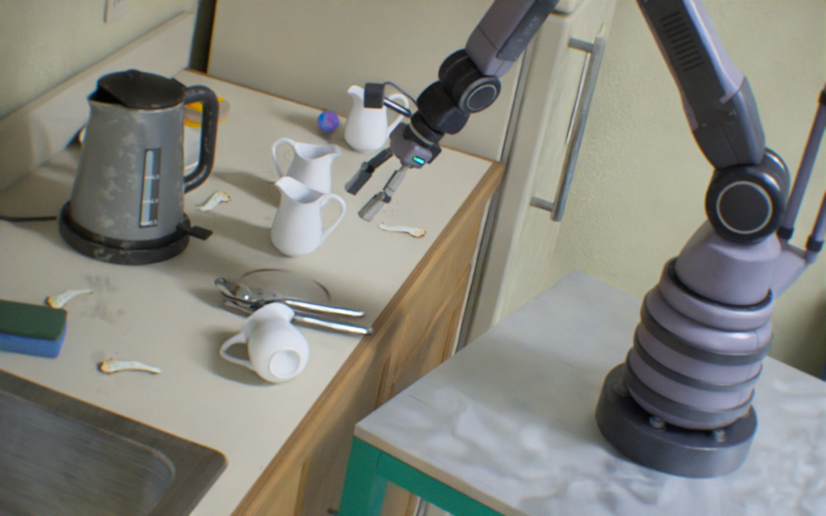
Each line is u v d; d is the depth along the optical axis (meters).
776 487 1.775
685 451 1.741
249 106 2.464
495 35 1.685
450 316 2.529
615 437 1.786
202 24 2.630
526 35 1.690
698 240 1.705
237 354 1.784
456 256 2.363
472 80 1.709
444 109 1.731
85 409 1.616
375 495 1.769
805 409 1.957
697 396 1.730
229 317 1.856
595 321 2.067
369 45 2.495
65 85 2.152
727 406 1.746
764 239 1.672
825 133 3.078
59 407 1.610
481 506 1.671
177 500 1.509
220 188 2.172
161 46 2.431
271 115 2.448
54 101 2.110
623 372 1.809
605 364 1.966
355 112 2.352
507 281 2.604
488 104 1.748
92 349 1.730
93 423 1.597
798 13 2.995
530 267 2.871
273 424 1.669
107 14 2.227
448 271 2.333
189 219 2.020
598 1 2.650
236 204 2.136
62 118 2.153
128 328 1.787
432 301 2.275
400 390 2.232
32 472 1.640
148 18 2.392
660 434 1.751
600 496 1.693
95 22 2.205
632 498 1.701
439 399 1.814
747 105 1.626
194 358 1.757
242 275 1.957
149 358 1.738
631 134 3.213
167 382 1.701
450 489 1.687
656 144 3.205
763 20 3.023
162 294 1.874
